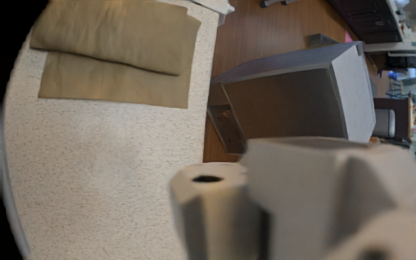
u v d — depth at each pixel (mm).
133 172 227
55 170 162
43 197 151
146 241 241
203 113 285
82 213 185
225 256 72
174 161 263
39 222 145
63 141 167
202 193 67
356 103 835
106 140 202
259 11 1565
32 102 135
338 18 2660
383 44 3055
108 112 201
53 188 160
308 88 785
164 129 250
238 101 1094
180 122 263
